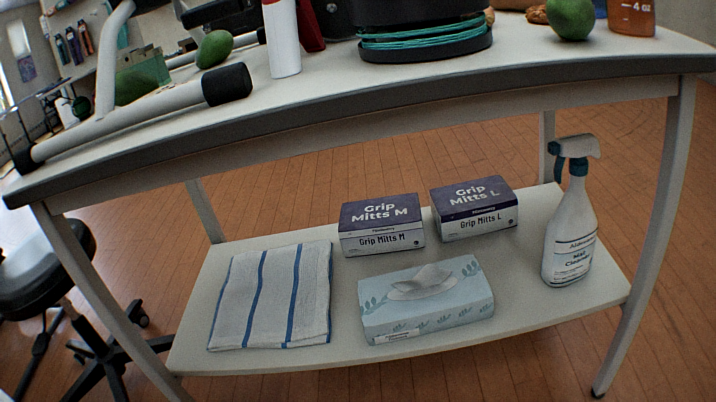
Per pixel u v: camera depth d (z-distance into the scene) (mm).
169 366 674
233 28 2047
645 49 304
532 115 1953
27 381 1002
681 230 999
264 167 2089
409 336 632
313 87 357
